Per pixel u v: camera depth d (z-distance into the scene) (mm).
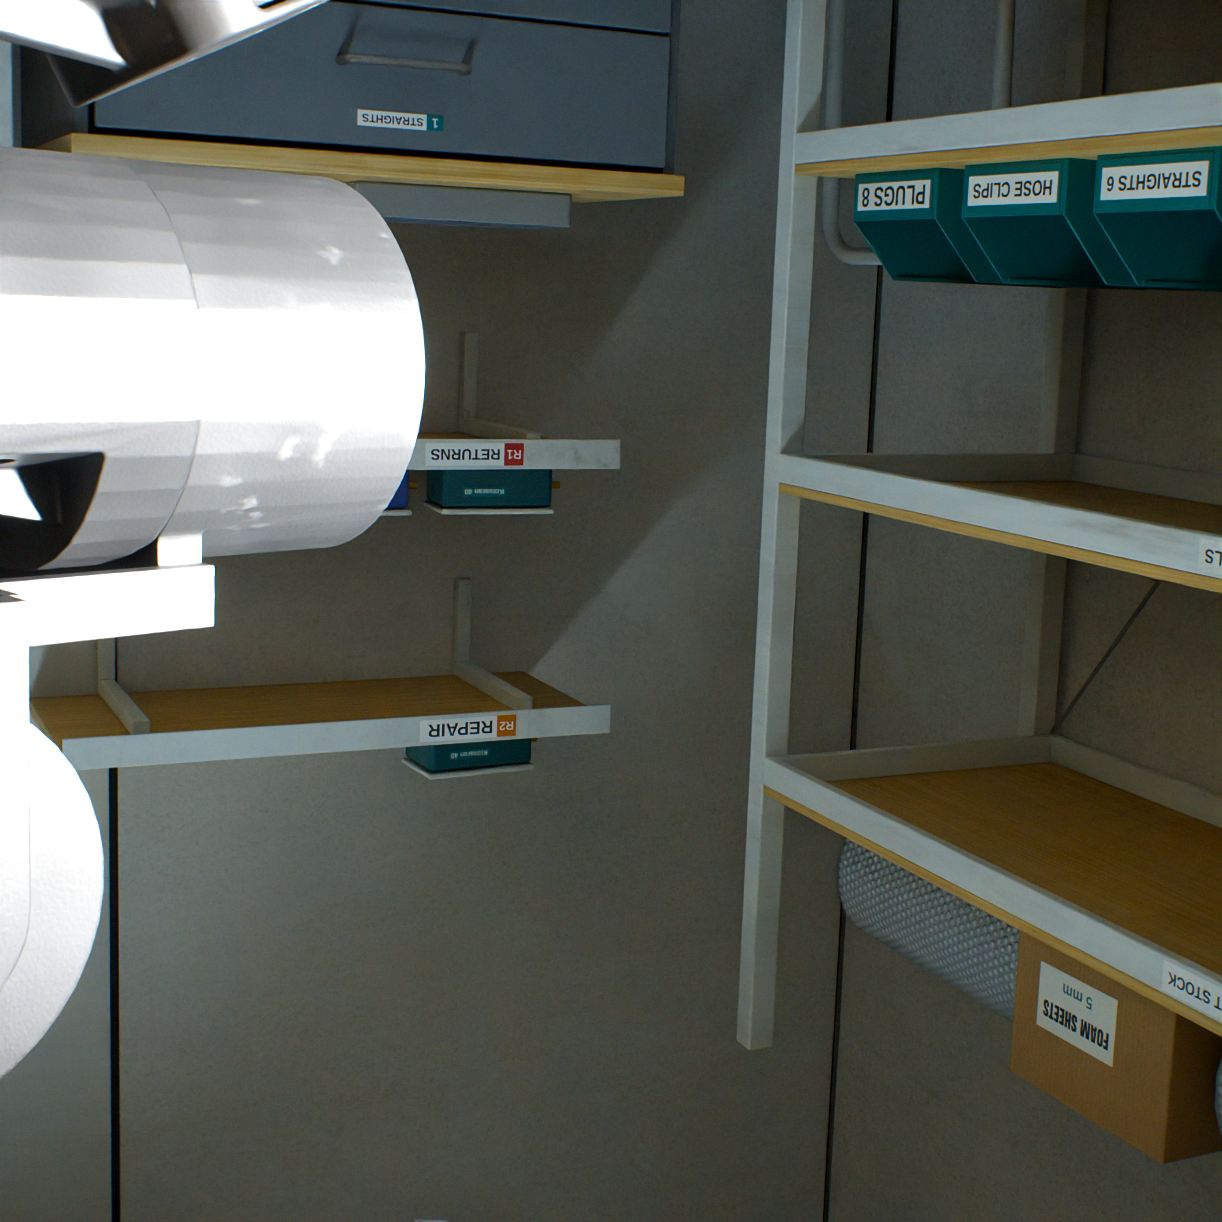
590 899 2863
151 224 264
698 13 2708
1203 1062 1811
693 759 2902
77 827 261
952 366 2741
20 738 245
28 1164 2554
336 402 282
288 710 2439
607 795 2847
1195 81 2261
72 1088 2563
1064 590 2521
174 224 268
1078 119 1741
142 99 1957
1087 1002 1897
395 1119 2781
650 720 2858
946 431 2760
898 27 2841
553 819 2814
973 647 2715
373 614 2641
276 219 281
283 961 2665
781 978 3038
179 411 263
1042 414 2471
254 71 2001
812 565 2939
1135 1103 1838
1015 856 2077
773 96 2780
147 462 263
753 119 2772
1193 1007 1638
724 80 2742
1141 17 2345
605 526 2774
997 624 2661
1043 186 1855
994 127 1859
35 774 255
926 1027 2859
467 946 2786
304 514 292
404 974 2749
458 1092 2818
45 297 247
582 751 2817
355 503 297
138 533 273
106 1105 2587
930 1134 2858
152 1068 2607
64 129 2005
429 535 2658
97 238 256
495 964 2811
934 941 2210
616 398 2749
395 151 2490
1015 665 2625
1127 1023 1844
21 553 277
